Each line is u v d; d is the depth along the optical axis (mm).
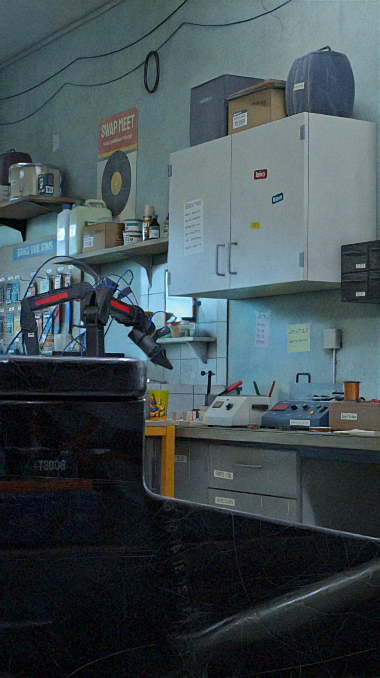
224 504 4290
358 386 4184
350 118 4566
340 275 4469
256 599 839
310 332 4877
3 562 752
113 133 6358
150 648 799
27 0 6398
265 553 843
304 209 4401
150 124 6032
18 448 759
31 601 760
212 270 4904
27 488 761
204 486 4405
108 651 784
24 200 6551
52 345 6180
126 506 793
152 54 6015
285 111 4729
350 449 3676
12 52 7391
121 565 790
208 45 5596
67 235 6324
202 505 822
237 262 4753
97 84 6520
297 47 5010
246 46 5330
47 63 7091
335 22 4799
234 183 4788
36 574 762
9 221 7229
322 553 866
